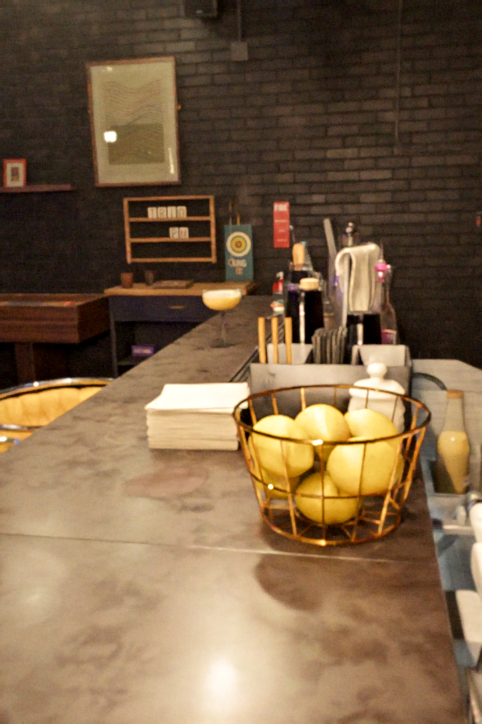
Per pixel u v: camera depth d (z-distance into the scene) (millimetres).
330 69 4201
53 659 485
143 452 902
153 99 4437
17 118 4657
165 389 994
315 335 946
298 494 620
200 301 4294
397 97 4145
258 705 435
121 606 548
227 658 481
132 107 4475
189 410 895
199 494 762
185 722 422
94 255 4775
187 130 4452
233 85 4333
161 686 454
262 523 687
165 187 4569
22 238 4851
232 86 4335
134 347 4687
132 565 611
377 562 606
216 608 541
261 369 900
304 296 1133
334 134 4282
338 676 460
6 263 4918
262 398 909
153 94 4430
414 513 701
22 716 431
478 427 1636
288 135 4337
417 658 476
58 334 4287
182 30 4316
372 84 4176
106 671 471
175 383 1268
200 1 3991
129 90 4454
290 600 550
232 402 917
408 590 561
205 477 811
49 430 1006
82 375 5009
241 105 4352
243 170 4442
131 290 4329
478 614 624
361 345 1005
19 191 4655
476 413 1629
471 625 608
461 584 1066
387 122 4209
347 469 618
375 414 707
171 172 4525
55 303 4693
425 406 682
